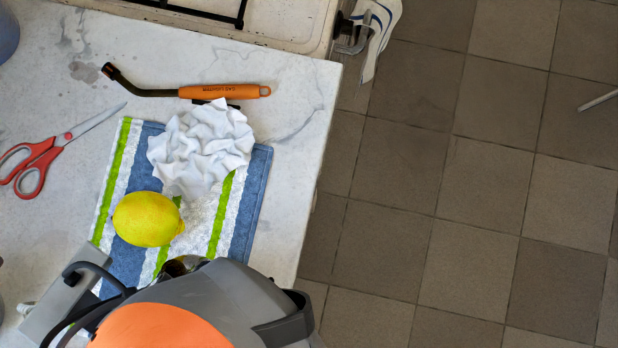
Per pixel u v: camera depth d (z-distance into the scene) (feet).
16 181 4.676
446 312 7.425
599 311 7.417
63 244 4.637
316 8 5.071
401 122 7.789
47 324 2.665
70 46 4.878
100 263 2.704
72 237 4.645
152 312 2.050
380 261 7.519
